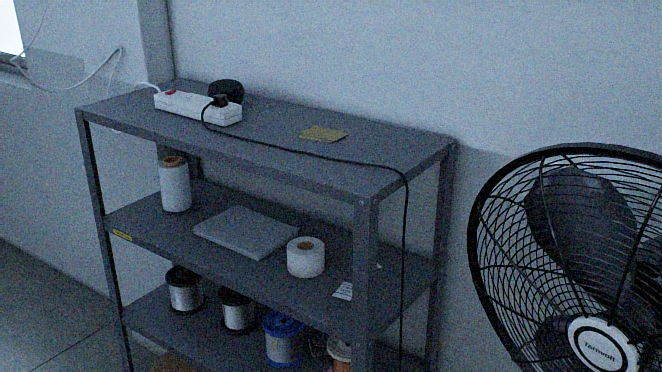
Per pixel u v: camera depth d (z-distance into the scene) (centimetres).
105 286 291.9
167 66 202.5
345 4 156.6
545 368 88.3
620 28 120.7
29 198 307.5
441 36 144.0
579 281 81.0
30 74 263.7
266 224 180.4
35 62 257.7
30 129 281.2
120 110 170.7
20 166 300.8
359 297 131.1
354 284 130.7
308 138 149.3
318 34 165.0
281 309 149.3
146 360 255.5
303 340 190.6
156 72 199.4
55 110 261.8
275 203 199.2
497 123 143.3
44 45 248.8
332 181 126.9
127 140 216.1
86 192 270.8
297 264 156.7
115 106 174.1
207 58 194.2
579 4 123.6
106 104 175.8
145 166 215.1
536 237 82.3
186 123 160.4
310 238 163.0
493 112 142.9
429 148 143.4
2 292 300.6
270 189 198.3
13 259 328.3
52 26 240.4
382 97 159.9
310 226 183.3
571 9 124.9
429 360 179.8
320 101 172.8
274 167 133.7
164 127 157.7
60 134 266.5
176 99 164.5
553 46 129.6
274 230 177.1
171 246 173.1
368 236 123.4
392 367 179.4
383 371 177.9
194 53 197.0
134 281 248.9
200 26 191.0
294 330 176.6
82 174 267.3
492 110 142.9
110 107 173.2
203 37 191.9
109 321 279.4
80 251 294.6
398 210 169.9
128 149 217.7
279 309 149.8
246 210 193.0
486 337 167.3
